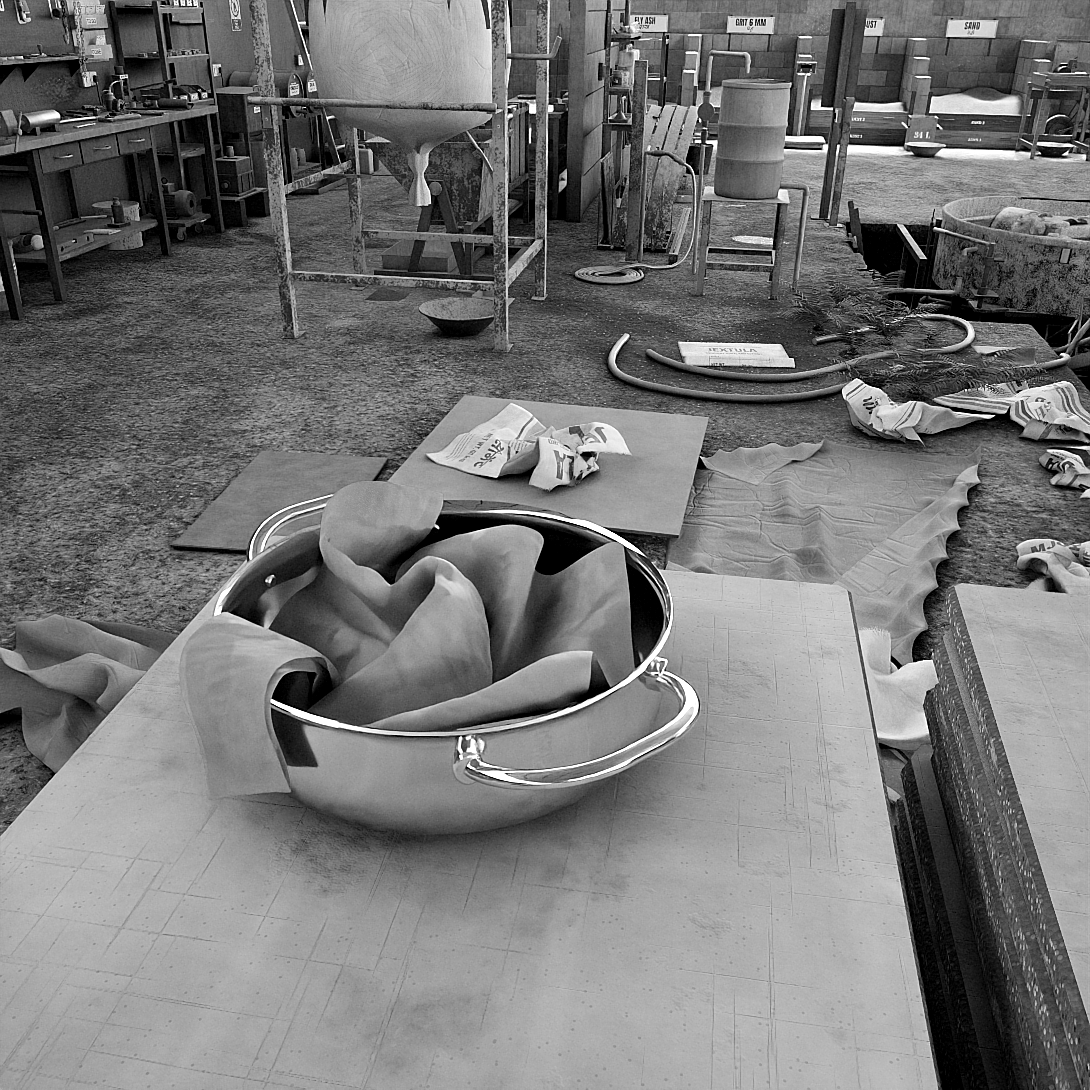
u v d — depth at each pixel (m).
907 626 2.909
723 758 0.584
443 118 5.022
